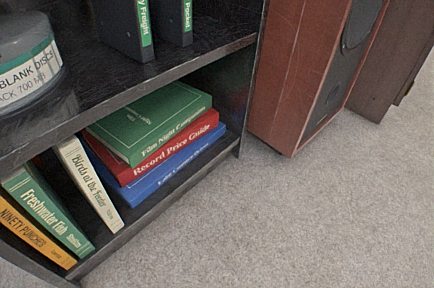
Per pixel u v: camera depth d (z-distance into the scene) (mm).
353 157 558
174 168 410
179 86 473
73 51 282
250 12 327
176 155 425
